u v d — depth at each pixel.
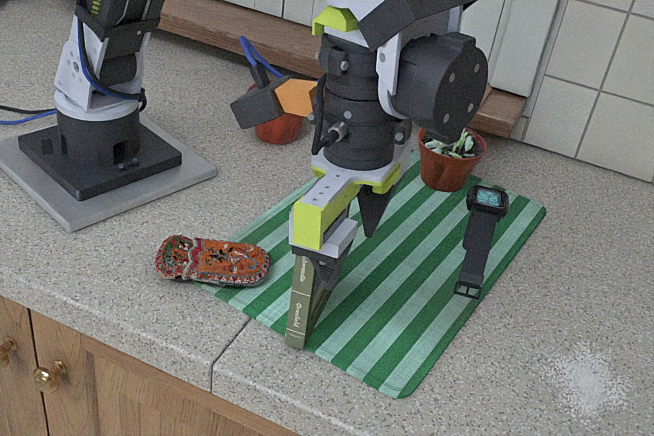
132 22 0.736
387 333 0.717
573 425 0.657
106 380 0.827
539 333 0.751
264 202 0.878
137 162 0.856
